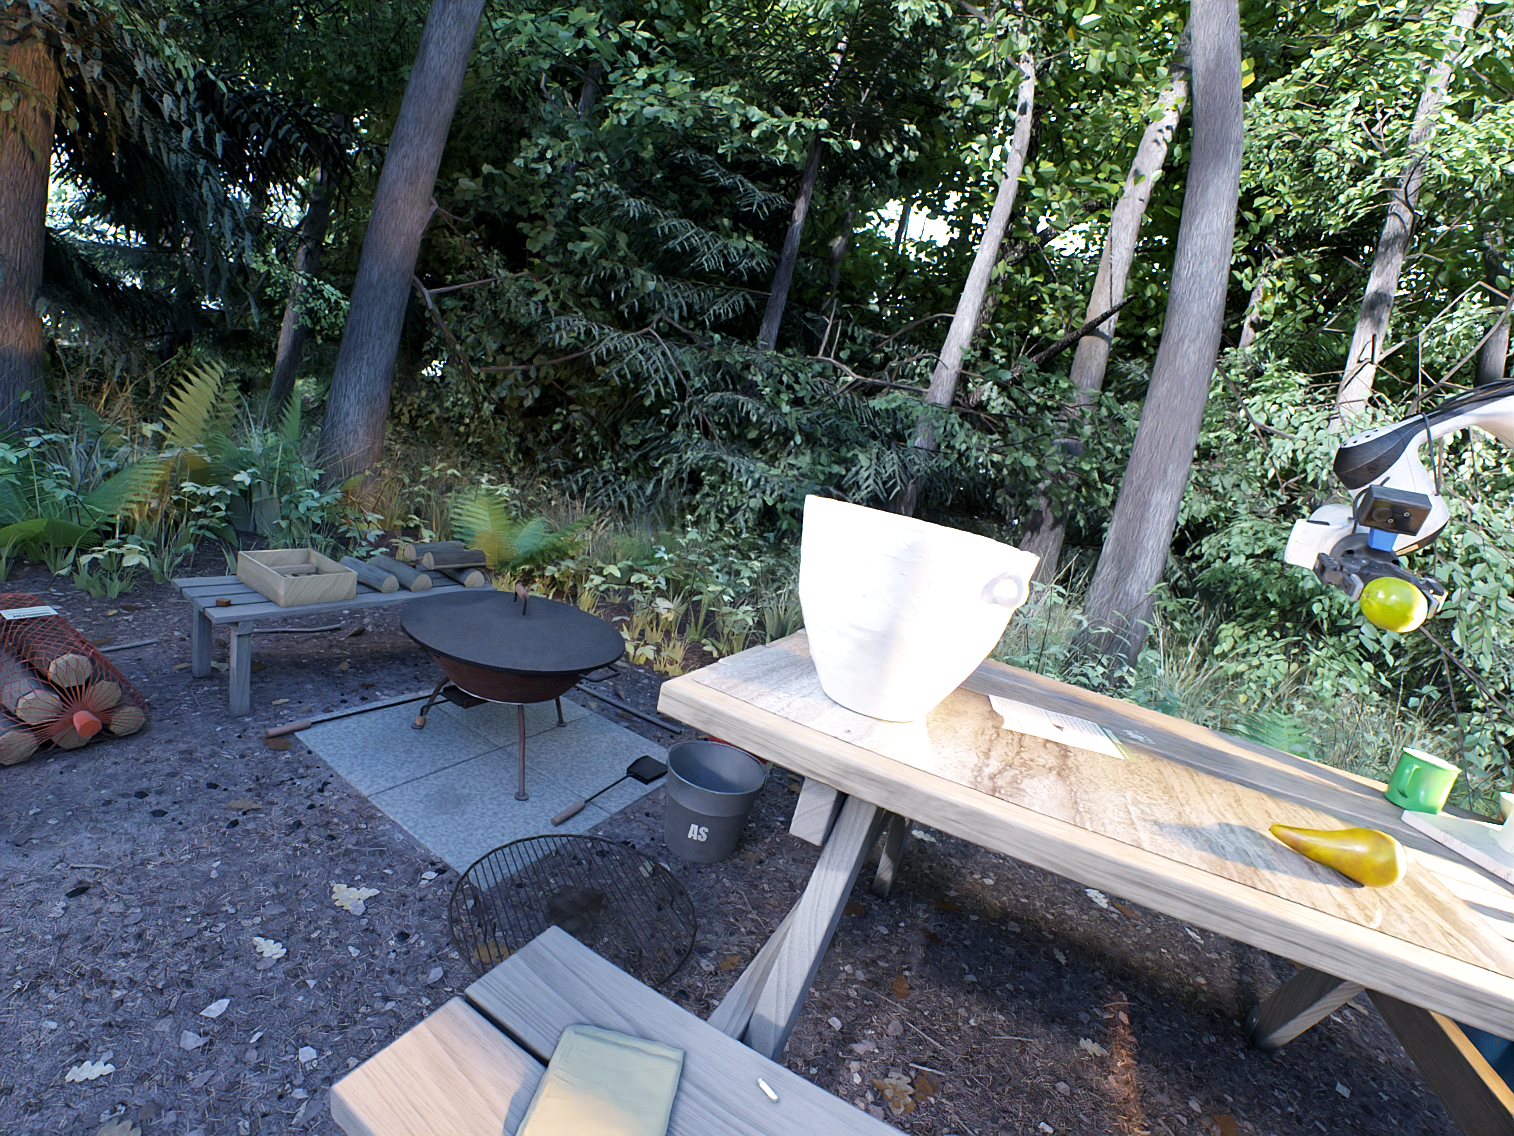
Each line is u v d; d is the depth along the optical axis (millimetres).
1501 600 2589
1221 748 941
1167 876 503
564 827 1484
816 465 4443
